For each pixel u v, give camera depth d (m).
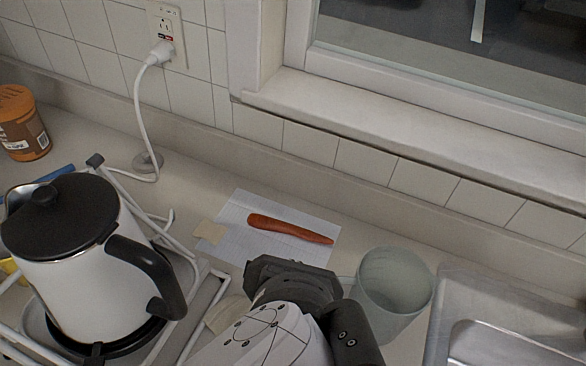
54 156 0.803
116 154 0.824
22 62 0.861
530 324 0.636
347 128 0.616
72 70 0.813
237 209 0.751
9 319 0.566
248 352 0.223
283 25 0.656
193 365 0.242
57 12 0.709
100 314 0.436
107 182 0.424
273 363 0.224
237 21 0.568
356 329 0.267
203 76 0.678
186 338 0.573
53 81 0.841
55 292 0.392
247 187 0.794
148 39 0.668
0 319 0.565
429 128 0.626
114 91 0.806
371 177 0.689
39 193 0.375
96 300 0.418
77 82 0.826
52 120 0.881
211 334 0.581
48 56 0.812
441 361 0.581
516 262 0.672
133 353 0.503
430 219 0.681
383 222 0.736
